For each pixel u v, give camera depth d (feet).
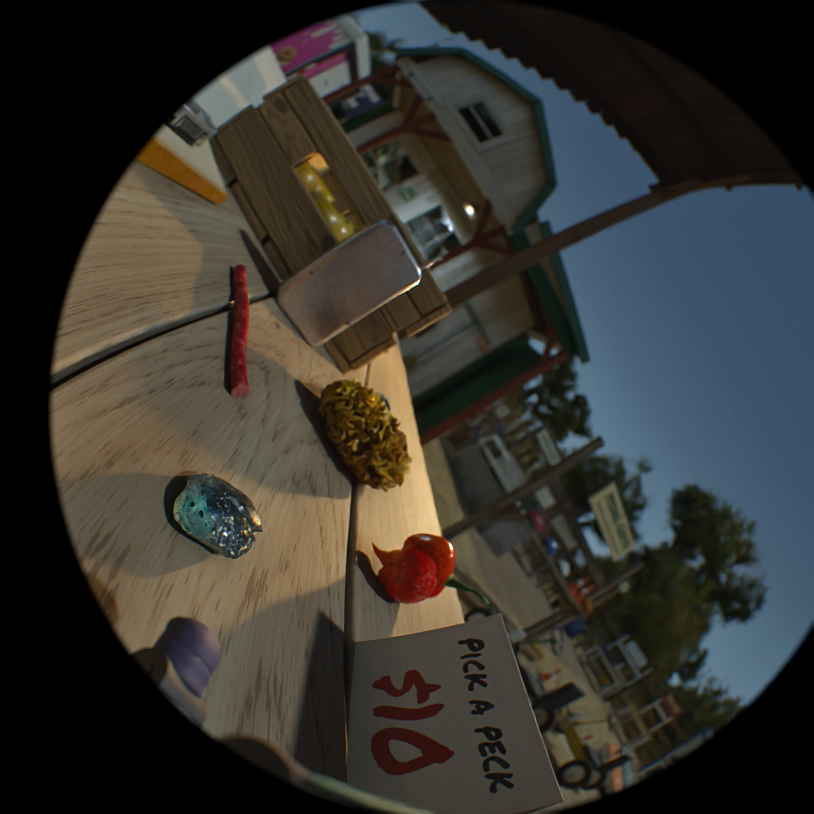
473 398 16.794
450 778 0.212
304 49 8.908
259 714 0.204
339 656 0.379
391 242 0.932
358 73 12.412
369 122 12.369
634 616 44.982
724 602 54.722
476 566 12.465
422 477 1.511
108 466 0.210
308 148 0.917
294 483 0.558
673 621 33.719
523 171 10.825
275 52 8.548
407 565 0.605
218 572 0.291
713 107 4.562
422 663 0.381
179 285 0.456
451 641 0.411
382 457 0.828
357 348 1.204
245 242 0.871
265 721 0.202
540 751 0.228
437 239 15.210
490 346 17.269
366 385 1.522
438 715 0.298
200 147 0.610
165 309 0.397
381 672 0.372
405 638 0.429
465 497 19.812
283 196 0.964
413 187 13.994
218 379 0.483
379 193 1.033
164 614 0.191
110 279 0.276
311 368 0.949
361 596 0.536
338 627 0.424
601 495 9.599
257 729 0.186
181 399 0.371
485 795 0.186
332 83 12.411
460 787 0.199
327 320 0.997
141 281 0.349
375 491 0.906
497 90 9.422
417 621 0.654
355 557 0.606
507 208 11.190
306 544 0.488
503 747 0.243
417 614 0.677
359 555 0.623
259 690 0.229
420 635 0.430
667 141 6.919
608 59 5.420
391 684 0.351
